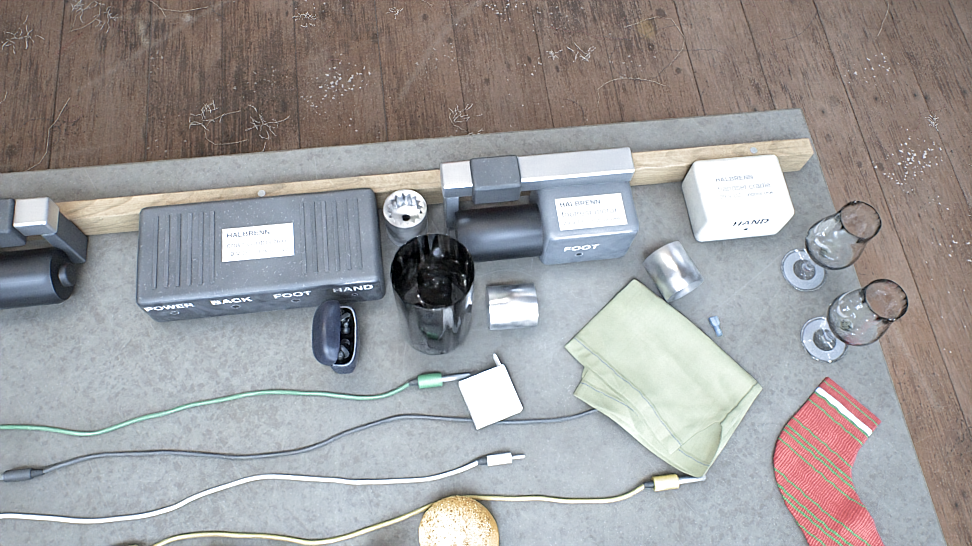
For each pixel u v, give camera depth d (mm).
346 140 1535
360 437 760
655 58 1656
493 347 804
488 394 766
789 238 872
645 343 805
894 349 1431
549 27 1671
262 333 795
